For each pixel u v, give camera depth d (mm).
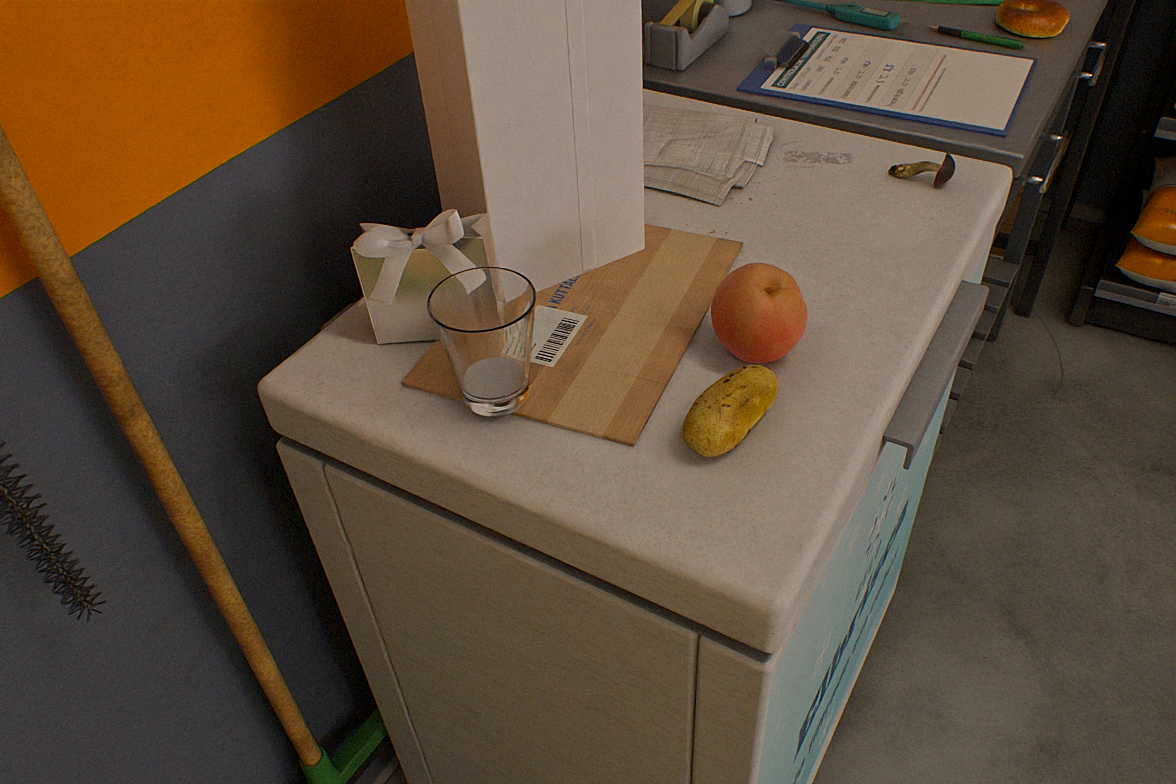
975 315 879
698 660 718
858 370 797
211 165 804
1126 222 2199
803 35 1335
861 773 1413
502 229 826
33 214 632
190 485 898
